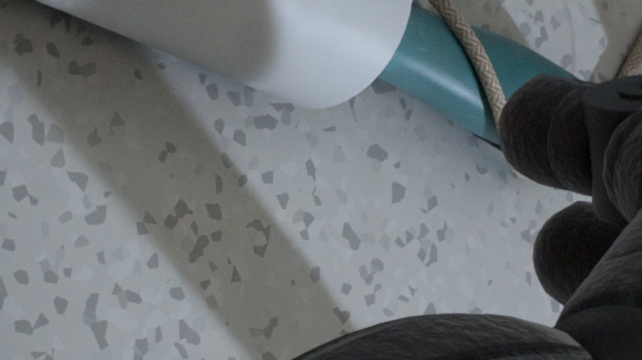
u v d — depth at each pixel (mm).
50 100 420
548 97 223
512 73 485
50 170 418
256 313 453
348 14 413
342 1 411
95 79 429
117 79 433
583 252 234
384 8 421
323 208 472
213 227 447
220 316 445
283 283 460
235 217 452
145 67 439
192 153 445
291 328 460
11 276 407
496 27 524
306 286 465
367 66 426
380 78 461
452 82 468
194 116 447
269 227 459
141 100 437
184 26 392
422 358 139
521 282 518
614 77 556
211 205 447
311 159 471
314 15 407
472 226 507
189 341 438
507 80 483
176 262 438
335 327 469
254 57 409
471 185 509
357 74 427
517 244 519
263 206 458
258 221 457
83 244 421
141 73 438
